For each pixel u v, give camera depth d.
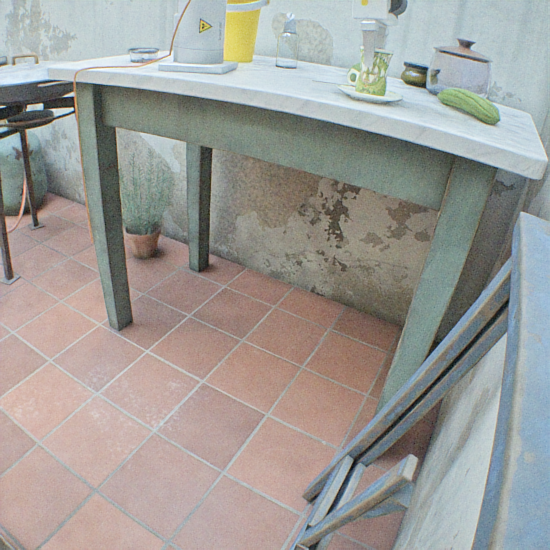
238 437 0.978
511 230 0.963
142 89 0.797
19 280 1.394
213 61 0.741
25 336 1.170
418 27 0.928
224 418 1.021
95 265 1.517
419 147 0.602
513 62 0.859
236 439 0.973
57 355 1.126
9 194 1.696
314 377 1.164
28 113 1.300
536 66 0.835
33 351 1.125
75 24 1.431
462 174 0.568
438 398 0.552
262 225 1.466
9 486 0.780
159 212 1.585
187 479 0.870
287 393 1.108
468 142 0.506
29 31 1.569
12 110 1.193
